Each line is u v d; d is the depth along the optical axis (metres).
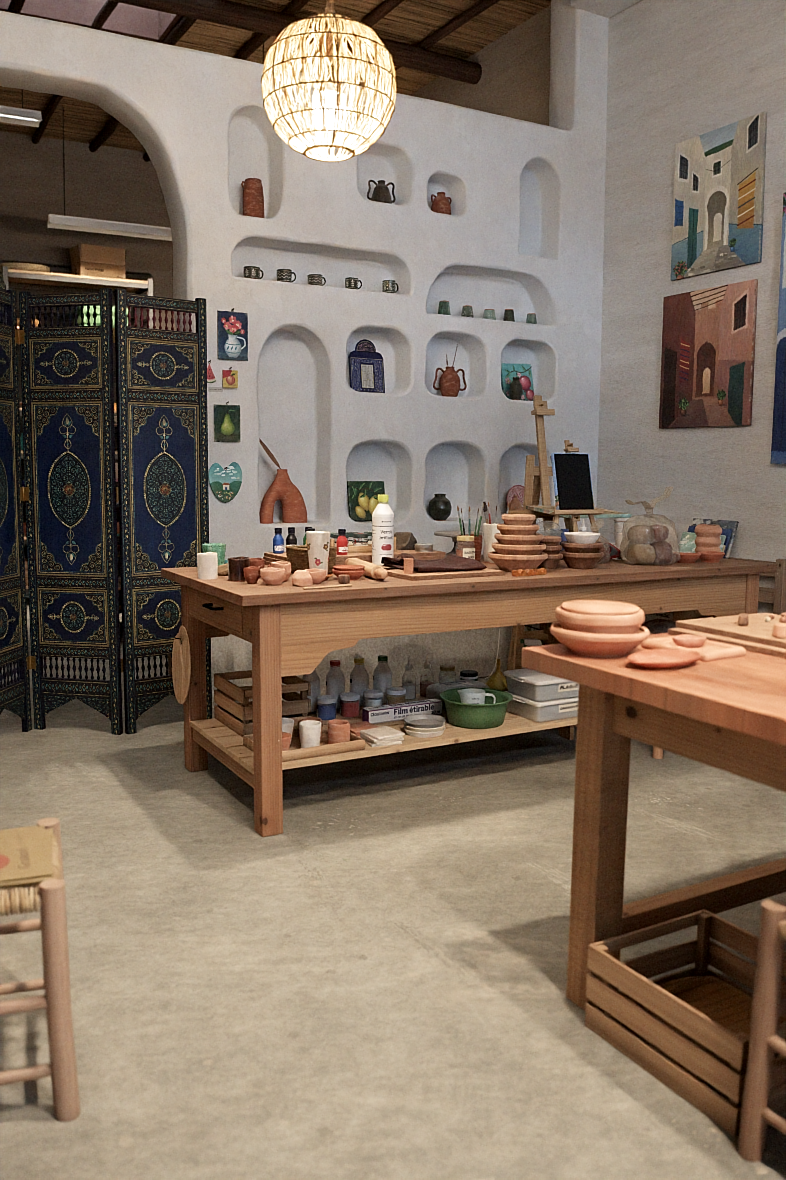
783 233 4.326
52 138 8.053
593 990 1.940
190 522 4.205
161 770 3.637
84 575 4.052
